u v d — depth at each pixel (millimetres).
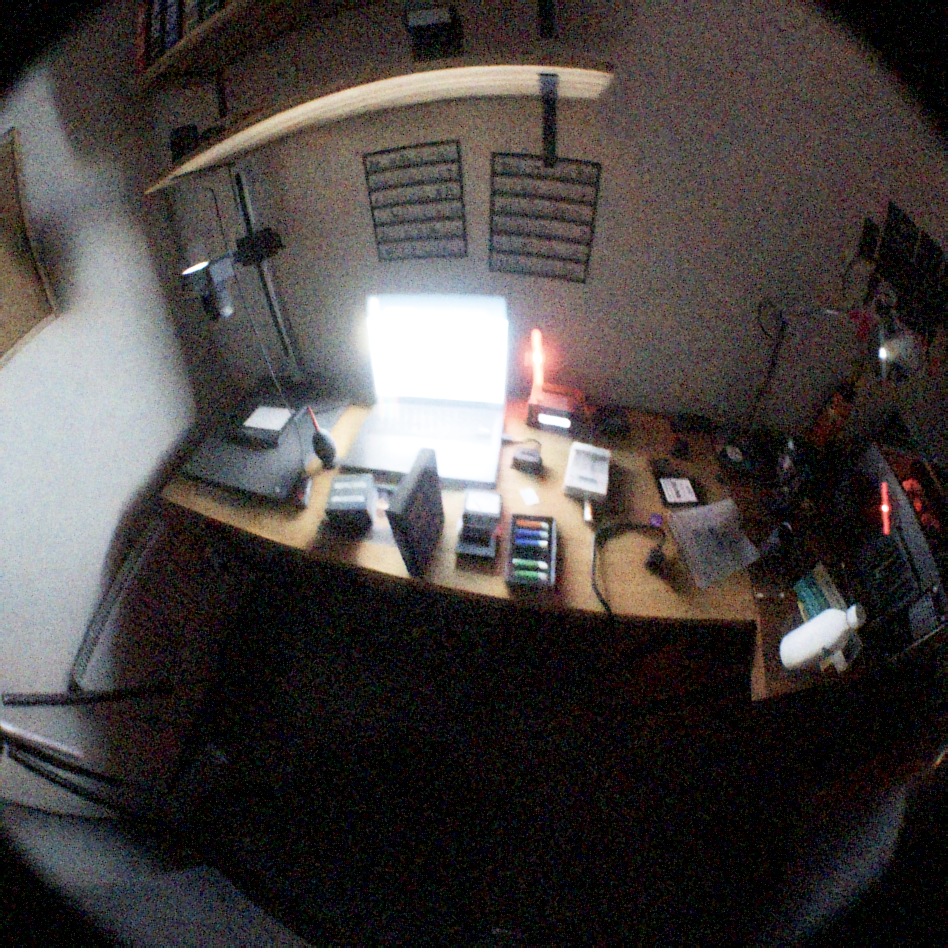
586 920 338
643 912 305
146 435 728
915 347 191
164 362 746
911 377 216
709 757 693
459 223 570
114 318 535
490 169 477
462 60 215
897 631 225
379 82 249
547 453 680
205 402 944
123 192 392
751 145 270
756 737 680
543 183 476
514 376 754
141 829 331
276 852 328
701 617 424
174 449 842
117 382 598
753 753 640
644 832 560
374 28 254
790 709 699
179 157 348
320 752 524
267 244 557
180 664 754
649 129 337
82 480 521
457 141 443
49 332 350
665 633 609
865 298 331
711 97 235
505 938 148
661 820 576
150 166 424
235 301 800
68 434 466
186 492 647
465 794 719
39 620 336
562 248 561
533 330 712
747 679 392
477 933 202
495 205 528
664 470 616
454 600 1087
